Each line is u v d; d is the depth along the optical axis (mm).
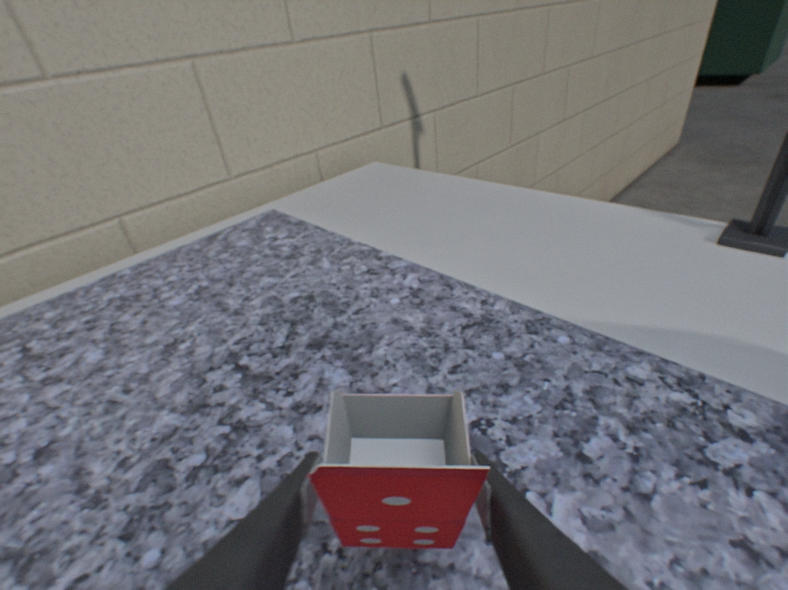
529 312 407
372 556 236
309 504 119
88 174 611
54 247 610
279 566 91
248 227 689
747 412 285
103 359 426
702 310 380
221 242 649
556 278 453
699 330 359
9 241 572
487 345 374
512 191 685
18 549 265
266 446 309
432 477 111
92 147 604
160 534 262
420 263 518
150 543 258
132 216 670
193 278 556
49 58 541
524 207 624
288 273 535
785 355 324
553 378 332
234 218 736
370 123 956
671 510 238
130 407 362
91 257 648
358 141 948
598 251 491
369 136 967
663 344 350
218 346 421
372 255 550
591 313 396
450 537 166
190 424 337
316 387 355
